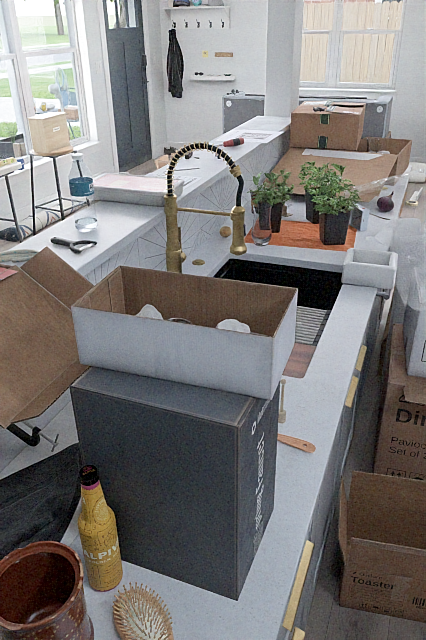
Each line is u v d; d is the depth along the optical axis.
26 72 5.071
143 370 0.772
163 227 1.799
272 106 3.164
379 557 1.662
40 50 5.276
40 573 0.794
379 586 1.722
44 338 1.038
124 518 0.852
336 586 1.873
